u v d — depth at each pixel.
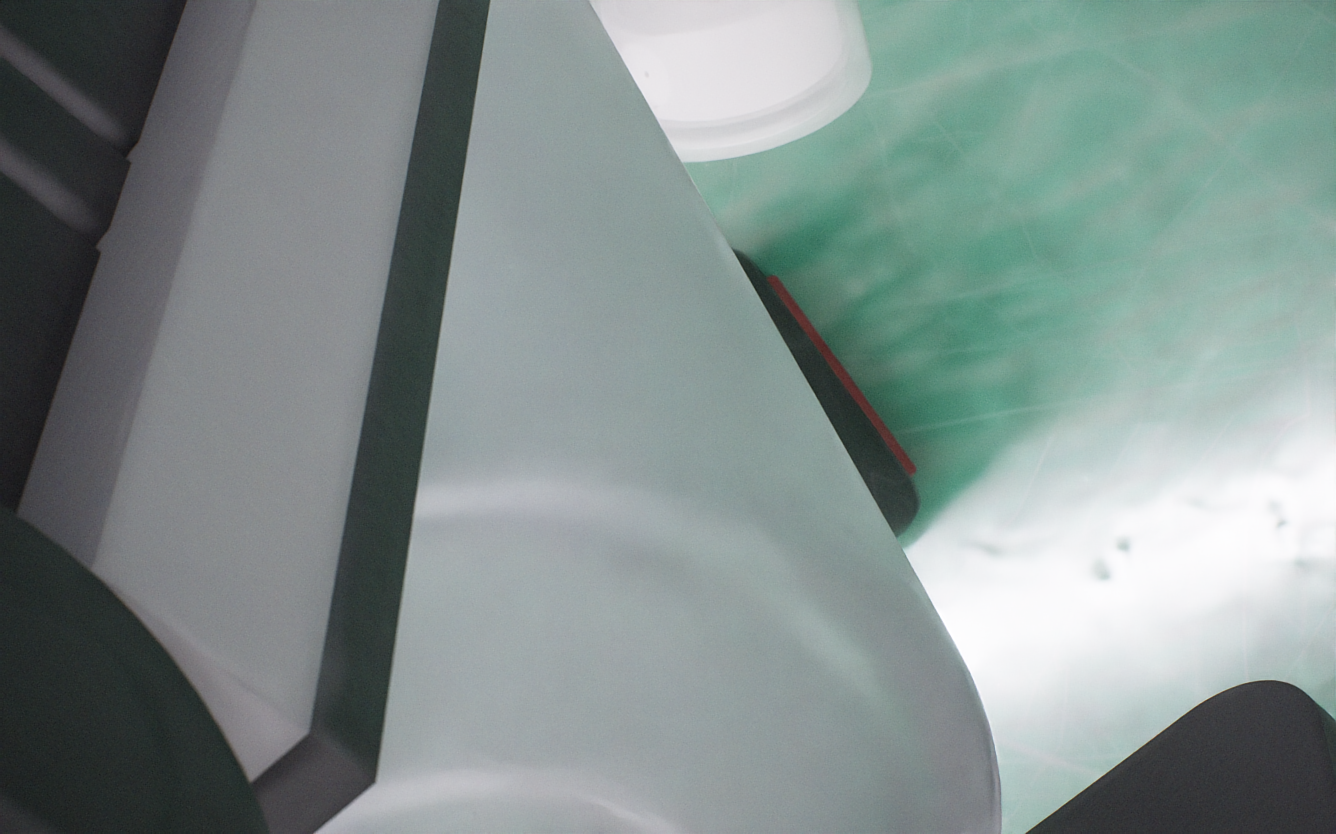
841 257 0.279
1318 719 0.097
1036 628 0.278
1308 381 0.258
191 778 0.050
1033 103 0.265
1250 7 0.252
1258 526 0.263
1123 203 0.263
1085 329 0.268
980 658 0.281
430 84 0.076
